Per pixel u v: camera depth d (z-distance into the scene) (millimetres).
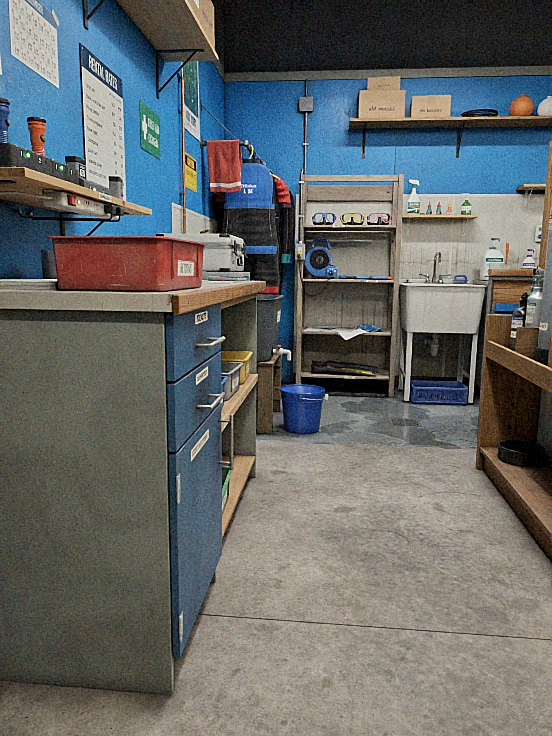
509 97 4342
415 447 3176
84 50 2034
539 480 2363
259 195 3990
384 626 1574
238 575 1828
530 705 1293
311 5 4519
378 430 3495
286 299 4775
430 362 4738
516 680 1372
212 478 1596
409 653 1464
